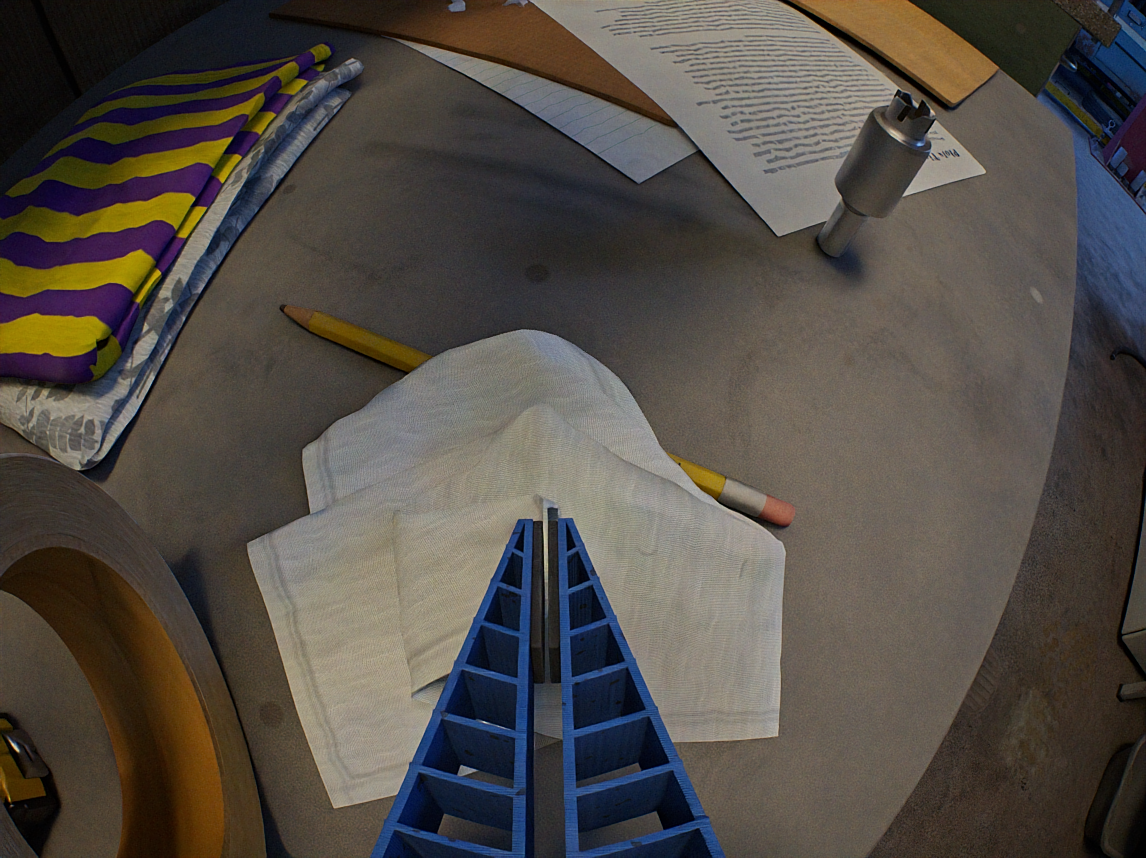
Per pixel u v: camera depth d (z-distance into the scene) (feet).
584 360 0.529
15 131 0.704
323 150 0.683
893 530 0.524
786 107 0.804
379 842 0.179
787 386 0.581
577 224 0.647
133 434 0.495
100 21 0.716
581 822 0.229
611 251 0.634
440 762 0.240
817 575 0.500
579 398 0.492
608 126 0.730
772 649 0.460
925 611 0.489
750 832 0.396
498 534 0.414
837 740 0.434
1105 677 2.709
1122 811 2.119
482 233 0.631
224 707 0.381
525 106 0.736
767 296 0.629
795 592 0.492
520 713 0.245
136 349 0.500
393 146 0.690
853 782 0.416
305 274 0.592
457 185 0.662
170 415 0.509
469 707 0.283
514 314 0.588
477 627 0.293
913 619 0.485
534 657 0.295
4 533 0.190
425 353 0.544
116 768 0.350
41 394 0.447
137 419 0.503
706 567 0.443
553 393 0.492
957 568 0.510
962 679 0.459
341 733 0.399
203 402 0.519
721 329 0.603
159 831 0.267
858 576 0.501
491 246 0.624
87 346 0.420
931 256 0.702
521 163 0.687
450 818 0.388
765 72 0.842
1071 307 0.720
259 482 0.492
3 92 0.601
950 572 0.508
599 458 0.443
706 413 0.559
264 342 0.553
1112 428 3.709
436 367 0.504
